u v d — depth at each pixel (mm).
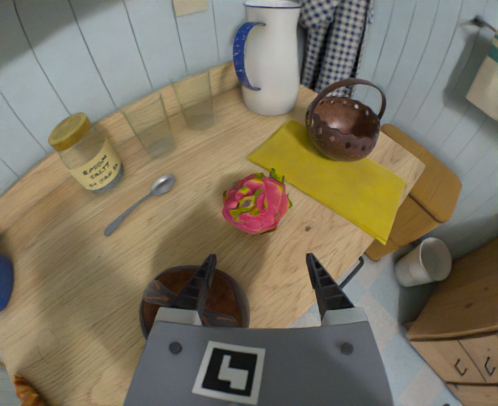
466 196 646
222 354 80
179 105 436
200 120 428
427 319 675
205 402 60
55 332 212
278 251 273
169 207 318
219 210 311
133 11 247
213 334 89
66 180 367
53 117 285
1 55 139
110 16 230
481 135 471
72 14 185
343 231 282
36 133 277
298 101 452
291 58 326
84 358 197
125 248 284
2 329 193
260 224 219
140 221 307
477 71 353
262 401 60
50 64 220
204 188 333
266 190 229
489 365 248
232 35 399
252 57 333
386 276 990
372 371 63
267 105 398
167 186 337
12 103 208
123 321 229
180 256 276
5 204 280
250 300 242
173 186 339
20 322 210
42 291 244
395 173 332
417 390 605
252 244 281
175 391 63
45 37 181
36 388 150
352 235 278
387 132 749
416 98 649
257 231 239
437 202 564
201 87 437
